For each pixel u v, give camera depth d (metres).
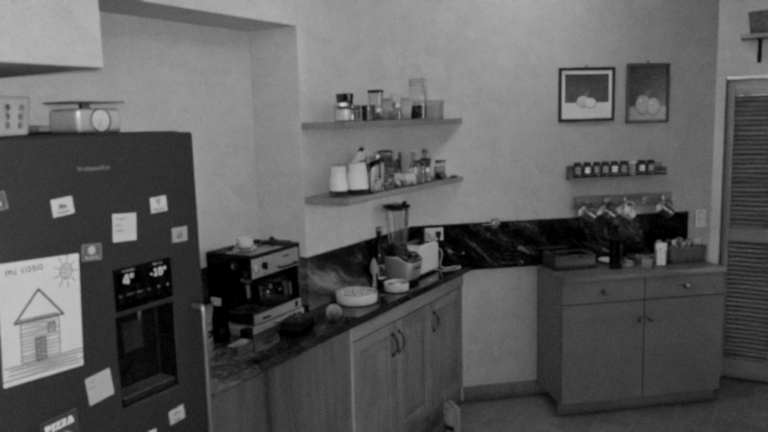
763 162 4.406
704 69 4.413
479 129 4.203
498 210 4.295
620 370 4.146
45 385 1.711
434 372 4.023
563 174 4.339
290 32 3.200
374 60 3.762
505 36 4.153
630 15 4.275
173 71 2.950
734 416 4.099
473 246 4.277
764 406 4.226
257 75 3.339
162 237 2.003
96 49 1.820
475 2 4.093
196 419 2.155
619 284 4.067
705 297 4.181
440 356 4.083
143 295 1.953
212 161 3.171
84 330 1.798
